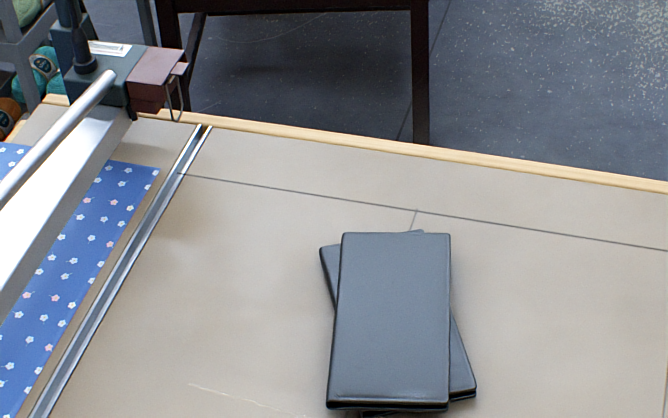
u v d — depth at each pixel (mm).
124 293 866
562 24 2679
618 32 2642
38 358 819
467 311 831
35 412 781
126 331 836
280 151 986
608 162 2283
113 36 2760
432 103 2467
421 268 833
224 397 783
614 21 2679
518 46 2617
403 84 2527
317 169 964
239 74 2596
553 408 757
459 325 821
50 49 2393
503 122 2402
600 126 2374
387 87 2522
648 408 751
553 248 875
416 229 883
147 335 831
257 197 942
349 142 989
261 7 2168
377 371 761
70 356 826
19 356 821
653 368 777
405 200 927
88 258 897
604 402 758
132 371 805
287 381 791
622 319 814
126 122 938
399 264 837
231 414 771
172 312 848
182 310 849
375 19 2738
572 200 915
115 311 852
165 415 773
